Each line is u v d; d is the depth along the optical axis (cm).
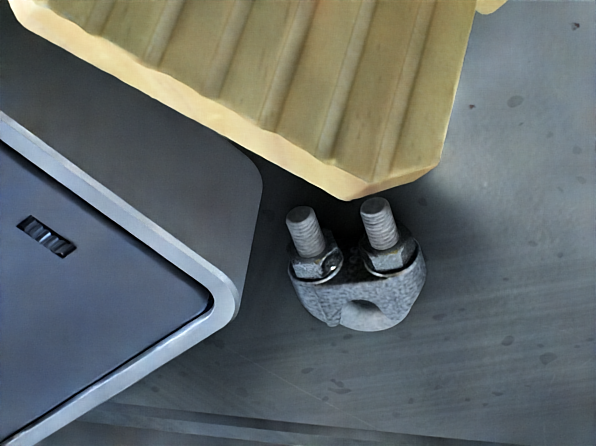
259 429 44.7
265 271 39.3
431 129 24.9
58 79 32.1
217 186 34.6
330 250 36.7
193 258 32.8
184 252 32.7
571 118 34.0
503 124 34.4
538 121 34.2
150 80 22.9
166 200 32.9
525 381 41.4
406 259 36.3
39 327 35.5
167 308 34.4
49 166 31.2
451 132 34.8
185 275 33.6
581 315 39.1
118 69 22.9
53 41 22.7
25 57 31.7
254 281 39.7
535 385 41.5
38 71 31.8
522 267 38.0
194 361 42.6
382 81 24.8
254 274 39.4
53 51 32.5
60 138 31.3
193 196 33.7
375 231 35.8
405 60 25.3
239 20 23.8
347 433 44.5
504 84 33.6
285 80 23.9
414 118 24.8
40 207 32.3
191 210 33.4
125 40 22.4
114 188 31.8
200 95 22.9
